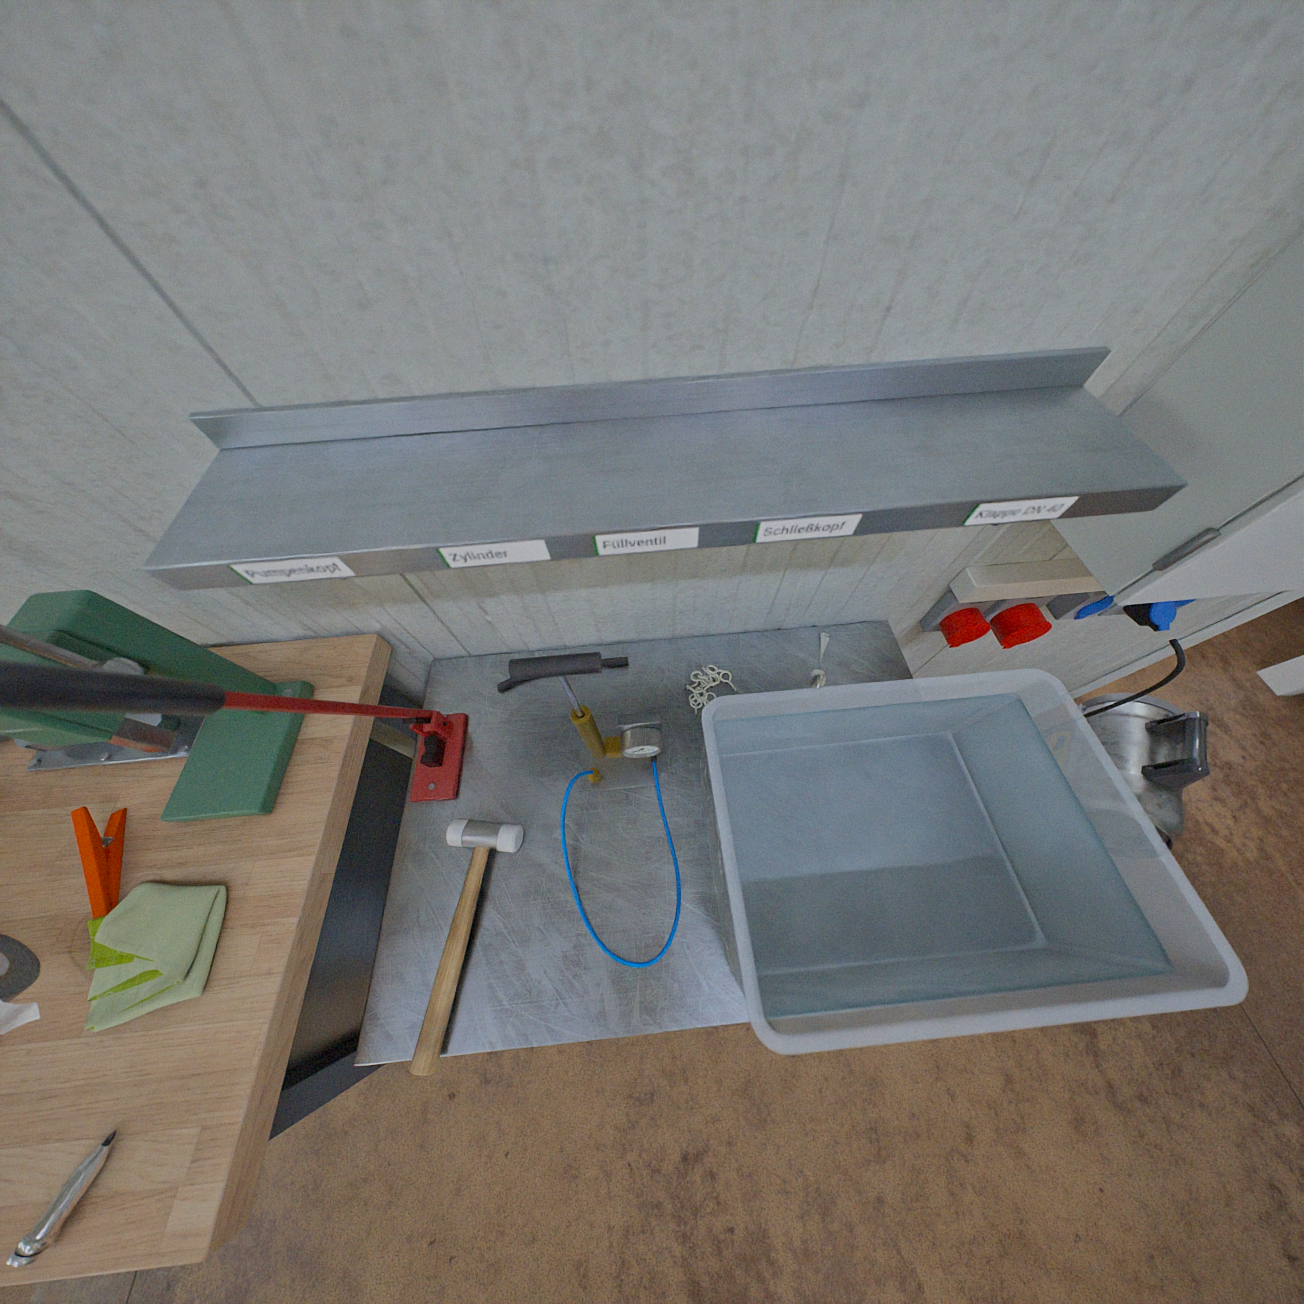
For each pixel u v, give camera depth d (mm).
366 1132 1039
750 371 386
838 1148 1008
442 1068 1095
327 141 250
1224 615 921
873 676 730
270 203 269
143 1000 438
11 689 217
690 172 273
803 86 248
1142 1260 915
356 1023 681
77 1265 360
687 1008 514
